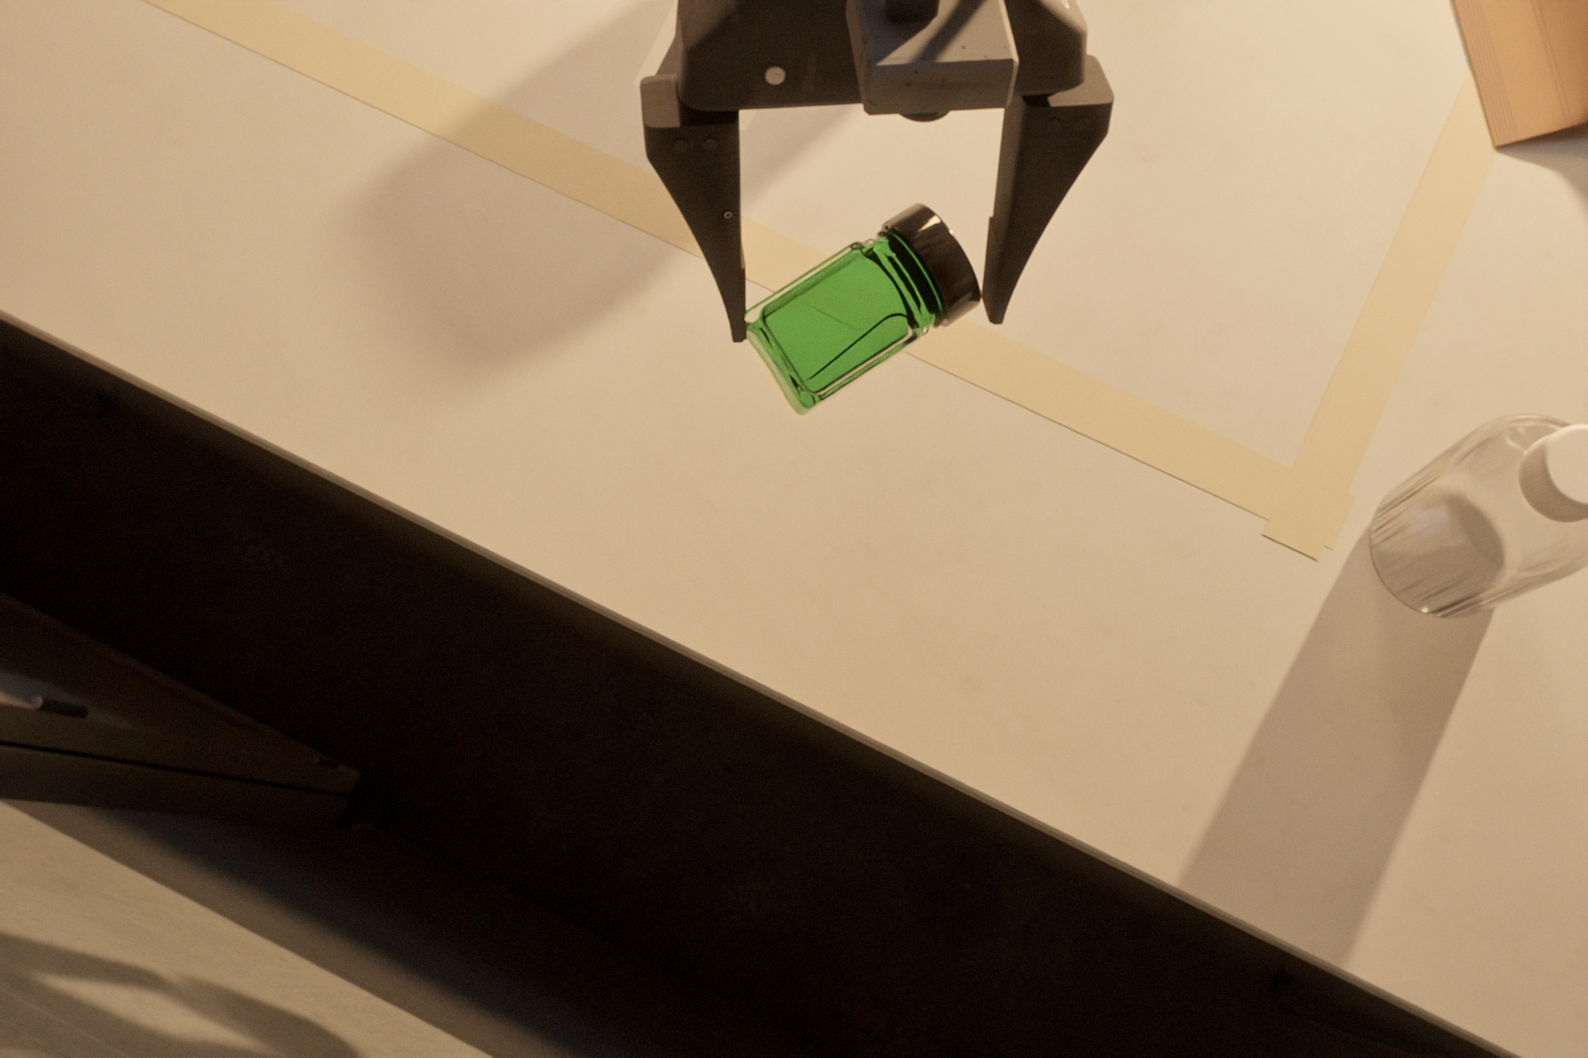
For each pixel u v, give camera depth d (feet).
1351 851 2.080
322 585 4.707
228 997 1.870
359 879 3.238
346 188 2.270
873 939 4.498
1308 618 2.140
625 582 2.156
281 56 2.310
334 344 2.225
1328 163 2.267
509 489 2.183
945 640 2.138
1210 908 2.072
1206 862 2.079
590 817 4.569
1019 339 2.219
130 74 2.307
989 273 1.725
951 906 4.514
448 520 2.175
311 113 2.293
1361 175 2.263
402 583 4.706
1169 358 2.212
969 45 1.223
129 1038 1.548
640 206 2.261
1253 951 4.484
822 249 2.247
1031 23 1.441
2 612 4.093
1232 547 2.160
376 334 2.227
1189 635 2.137
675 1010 3.610
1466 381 2.203
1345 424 2.191
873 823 4.560
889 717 2.118
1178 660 2.130
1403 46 2.301
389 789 4.589
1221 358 2.212
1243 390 2.202
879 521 2.170
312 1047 1.835
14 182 2.275
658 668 4.651
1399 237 2.243
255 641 4.675
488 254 2.249
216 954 2.045
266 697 4.643
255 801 3.648
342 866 3.298
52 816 2.386
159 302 2.239
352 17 2.322
